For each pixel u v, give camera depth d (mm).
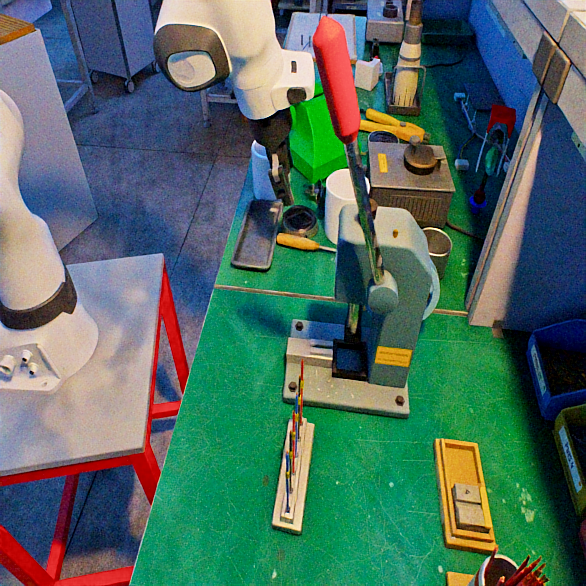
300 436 576
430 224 871
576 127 439
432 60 1441
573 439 578
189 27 537
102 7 2857
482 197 893
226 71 575
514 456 585
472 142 1105
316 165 963
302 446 567
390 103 1185
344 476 569
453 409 630
